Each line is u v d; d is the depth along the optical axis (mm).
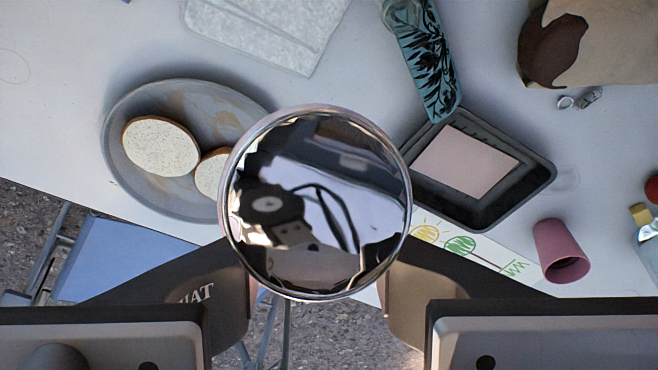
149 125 650
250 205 122
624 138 717
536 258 888
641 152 735
